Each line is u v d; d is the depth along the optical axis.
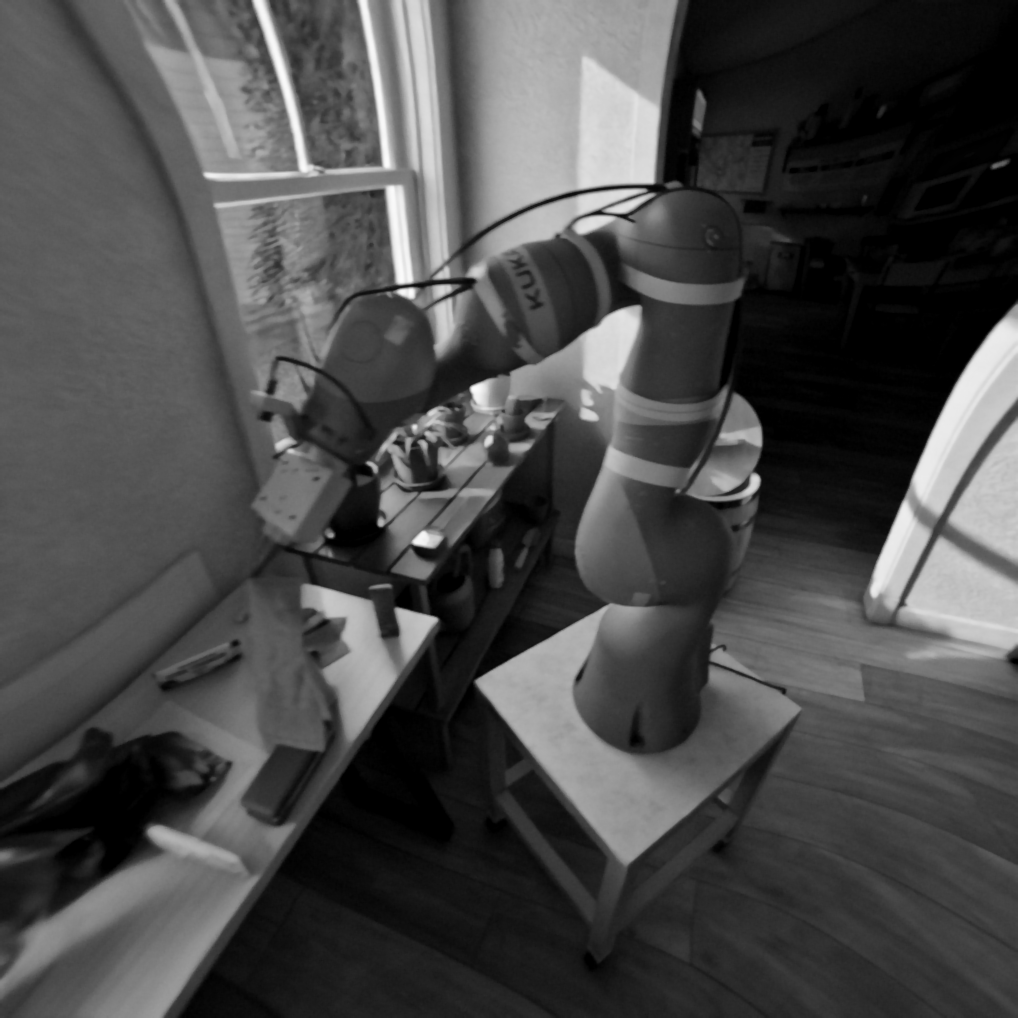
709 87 6.232
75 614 0.805
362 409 0.609
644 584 0.749
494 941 1.161
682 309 0.605
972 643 1.852
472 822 1.407
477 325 0.630
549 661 1.101
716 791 0.873
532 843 1.162
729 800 1.223
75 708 0.817
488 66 1.463
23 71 0.712
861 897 1.226
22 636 0.752
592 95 1.413
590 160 1.508
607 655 0.896
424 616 1.012
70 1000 0.580
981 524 1.647
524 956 1.135
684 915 1.191
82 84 0.747
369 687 0.878
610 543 0.741
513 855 1.331
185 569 0.982
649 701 0.888
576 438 2.023
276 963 1.144
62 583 0.780
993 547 1.673
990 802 1.420
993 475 1.563
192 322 0.909
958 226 5.764
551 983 1.096
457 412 1.550
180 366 0.906
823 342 5.032
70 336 0.733
